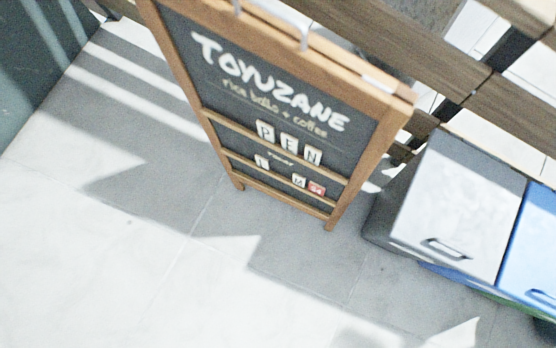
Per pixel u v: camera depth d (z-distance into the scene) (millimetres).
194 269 1142
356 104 442
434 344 1315
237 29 397
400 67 707
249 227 1204
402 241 647
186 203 1164
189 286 1131
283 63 423
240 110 611
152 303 1097
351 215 1304
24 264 1028
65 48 1091
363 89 409
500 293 879
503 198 714
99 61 1159
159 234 1130
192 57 507
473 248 680
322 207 1007
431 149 688
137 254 1106
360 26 639
